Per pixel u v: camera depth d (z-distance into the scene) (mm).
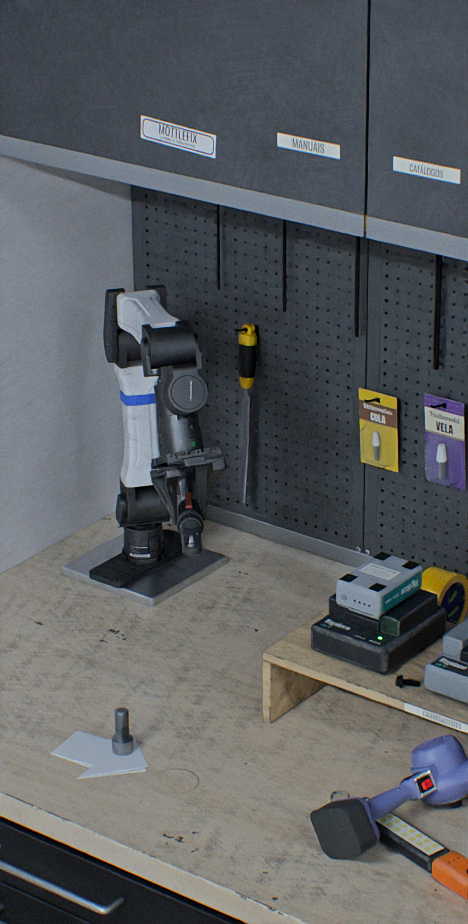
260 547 3828
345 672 3212
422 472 3605
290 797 3132
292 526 3806
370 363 3595
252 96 3080
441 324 3489
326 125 3023
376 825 2974
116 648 3514
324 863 2989
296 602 3650
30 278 3630
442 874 2934
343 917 2881
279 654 3259
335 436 3687
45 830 3115
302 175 3074
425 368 3534
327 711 3341
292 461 3759
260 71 3058
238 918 2942
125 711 3210
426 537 3644
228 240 3685
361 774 3185
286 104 3050
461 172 2921
